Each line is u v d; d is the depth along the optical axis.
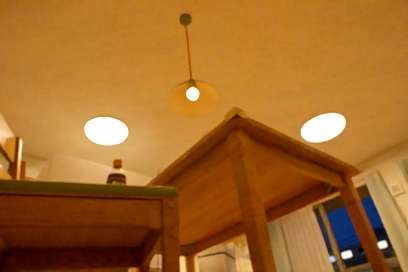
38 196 0.586
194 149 1.022
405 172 4.370
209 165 1.013
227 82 3.194
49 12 2.356
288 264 5.484
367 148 4.731
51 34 2.516
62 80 2.944
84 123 3.523
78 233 0.795
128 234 0.843
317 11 2.588
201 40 2.716
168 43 2.707
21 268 0.825
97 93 3.138
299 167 1.089
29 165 3.896
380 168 4.831
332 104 3.696
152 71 2.963
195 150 1.022
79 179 2.991
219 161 0.977
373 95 3.631
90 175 3.091
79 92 3.101
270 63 3.031
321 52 2.978
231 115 0.896
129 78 3.009
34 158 3.983
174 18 2.506
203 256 2.874
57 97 3.129
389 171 4.707
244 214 0.793
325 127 3.906
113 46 2.676
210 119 3.700
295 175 1.268
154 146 4.074
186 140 4.030
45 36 2.526
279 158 1.030
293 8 2.540
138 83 3.078
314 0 2.498
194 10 2.464
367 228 1.152
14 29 2.446
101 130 3.486
